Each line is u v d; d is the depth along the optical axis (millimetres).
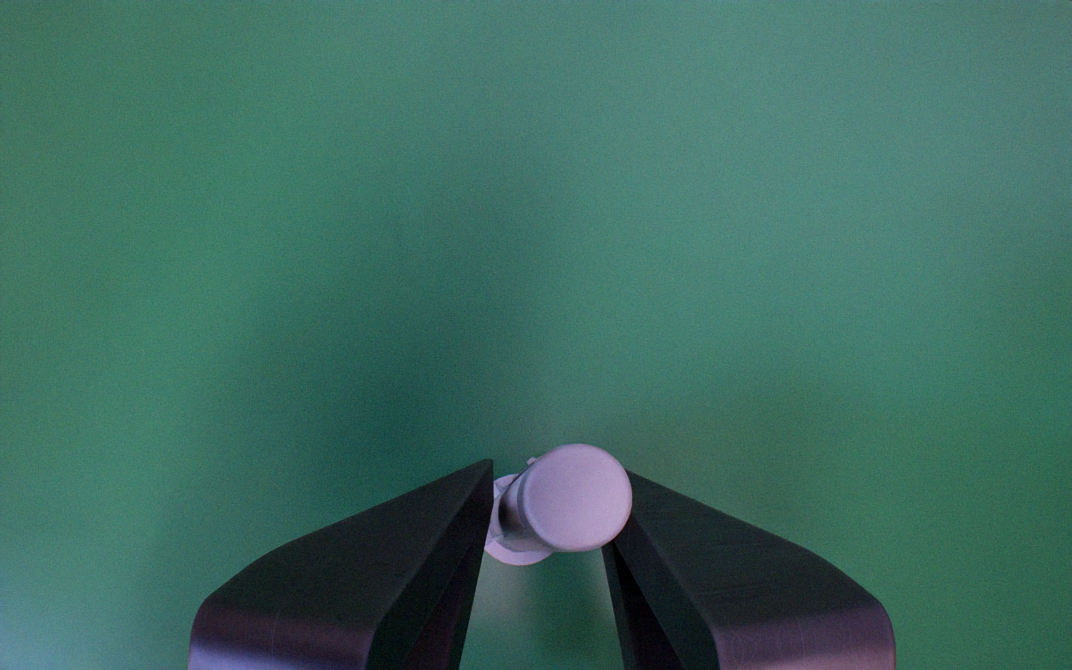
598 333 195
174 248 189
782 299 203
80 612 160
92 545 165
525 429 186
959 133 229
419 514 107
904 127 226
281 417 180
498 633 172
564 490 98
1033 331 212
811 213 212
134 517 169
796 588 77
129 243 188
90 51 203
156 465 173
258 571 81
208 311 185
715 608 74
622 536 115
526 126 209
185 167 195
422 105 207
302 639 68
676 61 221
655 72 219
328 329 188
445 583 103
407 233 197
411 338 189
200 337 183
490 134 207
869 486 192
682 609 80
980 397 203
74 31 204
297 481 177
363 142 202
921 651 180
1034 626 185
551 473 98
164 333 182
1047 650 183
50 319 179
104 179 192
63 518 166
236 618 69
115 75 201
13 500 165
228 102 202
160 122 198
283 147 200
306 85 206
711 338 198
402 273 194
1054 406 205
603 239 202
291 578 80
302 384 183
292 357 185
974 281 213
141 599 163
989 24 250
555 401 189
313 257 192
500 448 184
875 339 203
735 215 208
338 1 215
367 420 183
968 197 222
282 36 210
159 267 187
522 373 190
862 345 202
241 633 68
